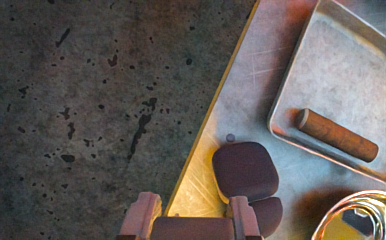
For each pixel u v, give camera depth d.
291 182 0.347
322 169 0.357
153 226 0.108
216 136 0.305
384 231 0.390
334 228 0.370
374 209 0.375
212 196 0.319
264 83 0.308
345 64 0.330
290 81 0.313
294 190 0.351
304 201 0.360
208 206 0.321
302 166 0.347
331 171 0.362
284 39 0.304
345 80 0.334
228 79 0.295
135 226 0.144
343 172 0.368
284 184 0.345
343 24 0.312
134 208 0.156
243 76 0.299
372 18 0.331
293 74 0.312
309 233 0.373
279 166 0.337
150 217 0.154
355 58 0.332
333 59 0.323
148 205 0.162
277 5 0.293
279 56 0.307
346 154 0.359
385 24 0.338
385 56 0.342
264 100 0.313
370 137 0.365
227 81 0.295
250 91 0.306
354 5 0.320
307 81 0.319
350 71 0.334
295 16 0.302
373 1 0.326
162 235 0.104
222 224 0.116
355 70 0.335
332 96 0.334
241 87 0.301
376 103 0.356
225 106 0.301
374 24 0.334
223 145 0.310
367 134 0.362
